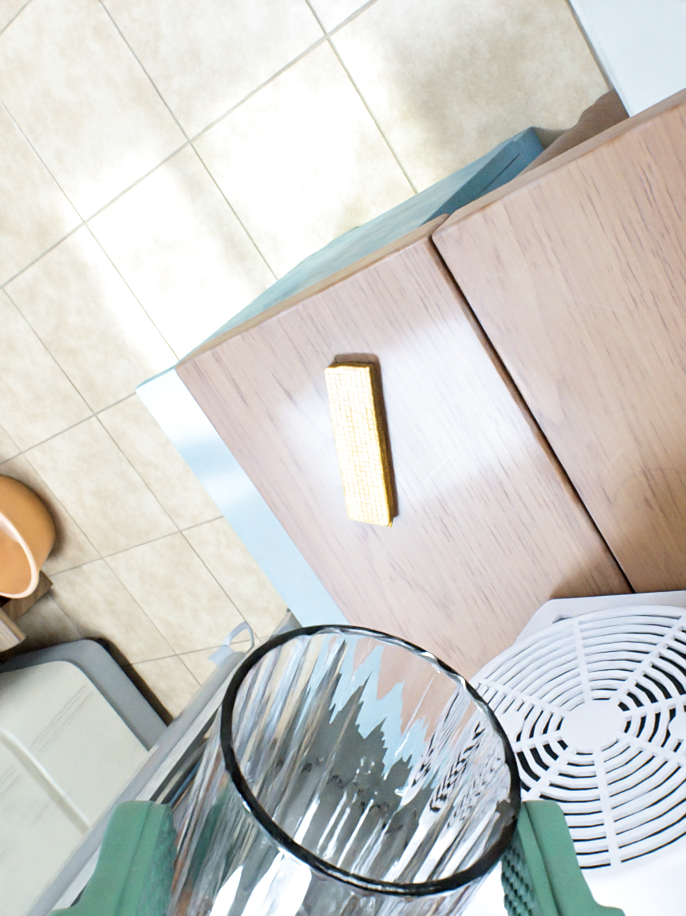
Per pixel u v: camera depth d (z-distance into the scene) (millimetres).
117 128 1471
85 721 2211
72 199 1595
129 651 2328
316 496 579
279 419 558
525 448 488
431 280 459
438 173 1268
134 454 1895
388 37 1199
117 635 2312
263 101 1329
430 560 564
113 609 2254
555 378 457
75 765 2162
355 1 1193
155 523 1990
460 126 1219
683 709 380
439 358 482
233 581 1976
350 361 507
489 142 1213
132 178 1512
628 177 390
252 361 542
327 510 582
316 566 615
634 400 444
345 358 510
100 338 1753
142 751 2304
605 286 420
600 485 479
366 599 611
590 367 446
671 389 433
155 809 192
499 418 485
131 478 1943
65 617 2380
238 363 548
